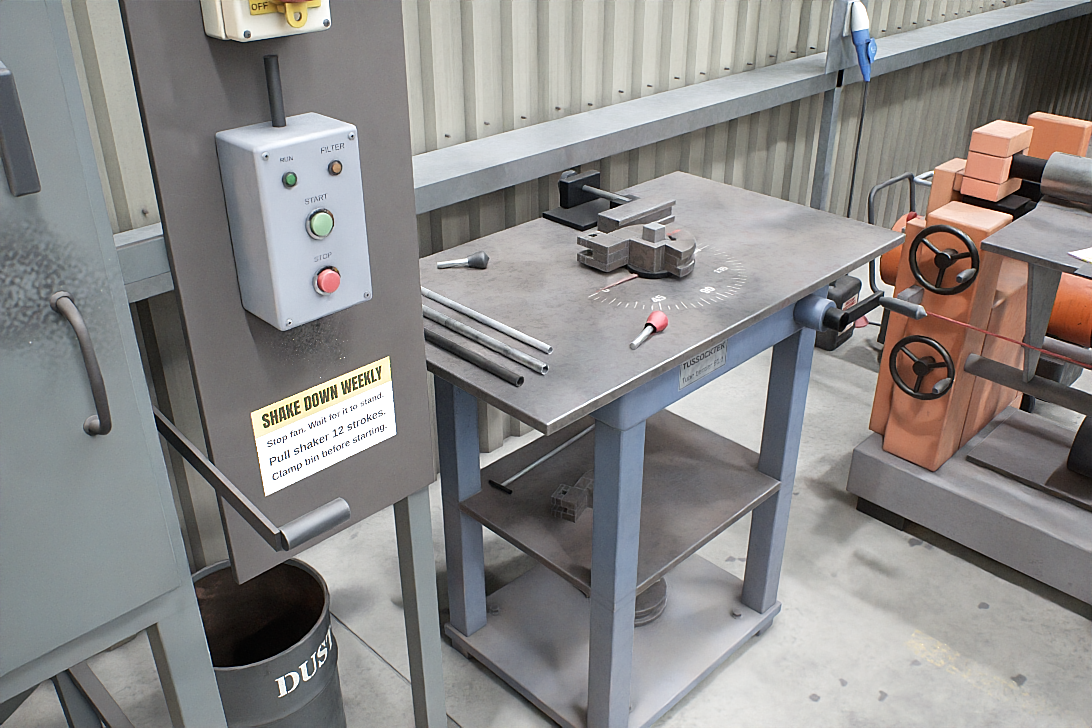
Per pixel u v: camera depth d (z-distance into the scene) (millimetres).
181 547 1051
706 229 1938
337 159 995
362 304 1193
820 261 1794
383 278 1203
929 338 2283
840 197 3943
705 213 2021
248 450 1145
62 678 1791
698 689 2093
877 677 2120
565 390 1375
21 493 878
